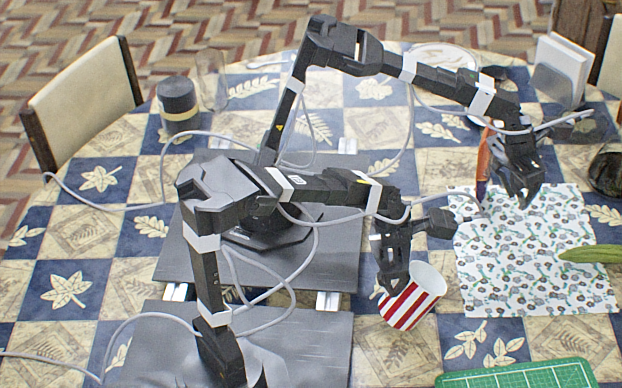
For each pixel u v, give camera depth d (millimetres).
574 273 1537
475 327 1456
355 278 1490
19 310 1525
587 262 1543
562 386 1355
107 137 1894
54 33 3668
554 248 1585
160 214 1699
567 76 1869
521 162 1456
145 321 1436
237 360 1184
